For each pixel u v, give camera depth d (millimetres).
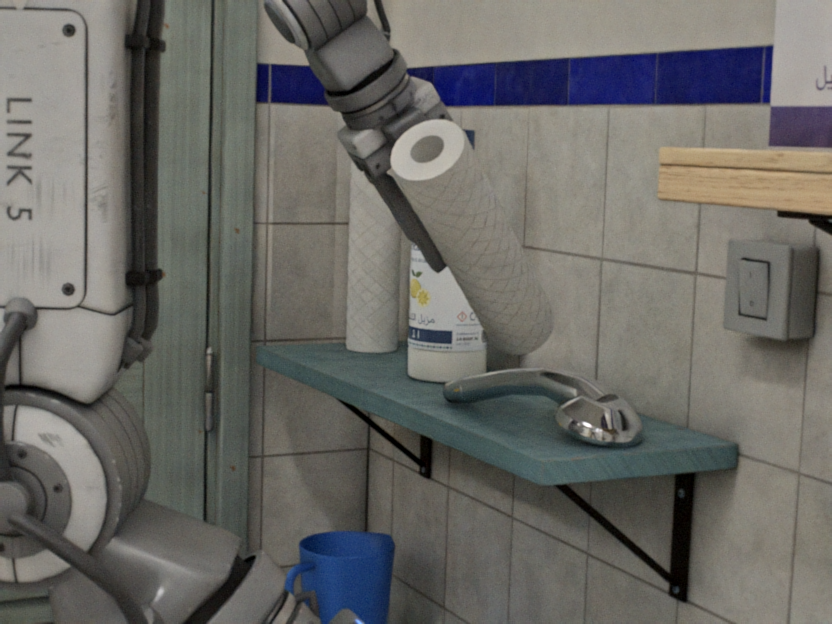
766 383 1218
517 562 1593
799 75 950
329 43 1118
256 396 1851
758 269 1164
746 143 1233
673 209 1326
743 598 1251
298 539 1903
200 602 470
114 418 487
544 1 1515
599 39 1427
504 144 1596
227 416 1817
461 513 1706
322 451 1904
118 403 503
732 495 1261
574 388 1246
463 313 1499
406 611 1843
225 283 1795
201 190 1785
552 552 1528
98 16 451
